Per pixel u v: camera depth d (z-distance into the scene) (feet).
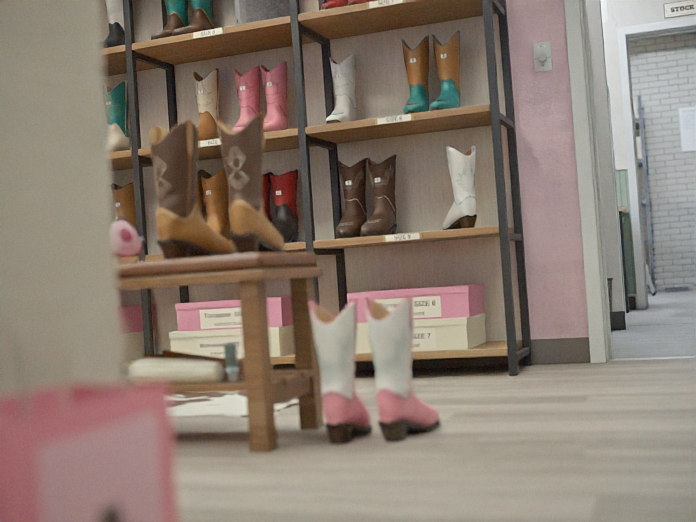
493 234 11.326
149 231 13.976
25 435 2.468
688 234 32.987
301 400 8.115
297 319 8.123
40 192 3.417
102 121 3.836
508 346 11.029
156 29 13.915
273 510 5.331
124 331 2.950
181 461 7.027
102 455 2.787
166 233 7.755
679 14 22.528
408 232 12.610
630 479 5.468
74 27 3.680
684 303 24.196
